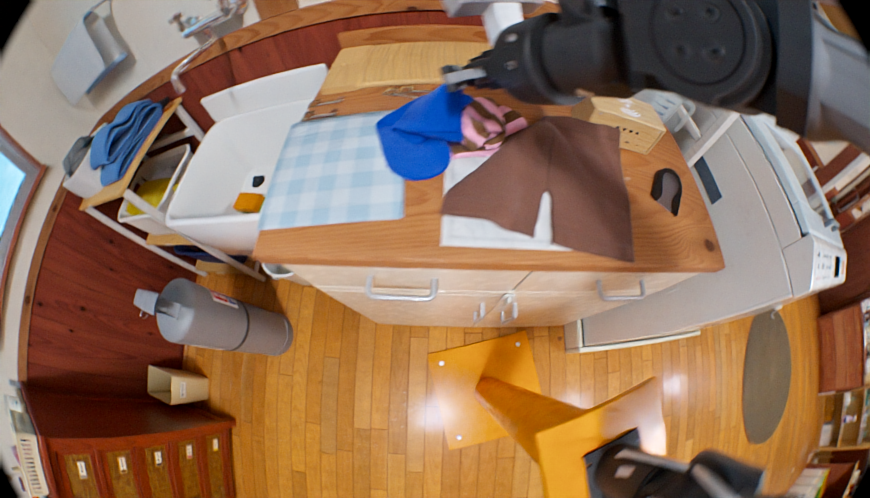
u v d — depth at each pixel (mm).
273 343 940
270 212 328
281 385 1003
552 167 341
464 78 197
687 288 447
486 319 818
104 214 550
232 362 1030
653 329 557
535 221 314
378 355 1061
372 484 849
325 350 1067
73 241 391
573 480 203
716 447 739
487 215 300
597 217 317
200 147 595
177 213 540
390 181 340
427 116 326
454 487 845
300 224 320
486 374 1016
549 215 322
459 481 857
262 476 824
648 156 371
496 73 172
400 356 1060
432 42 480
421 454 906
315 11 393
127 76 347
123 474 249
